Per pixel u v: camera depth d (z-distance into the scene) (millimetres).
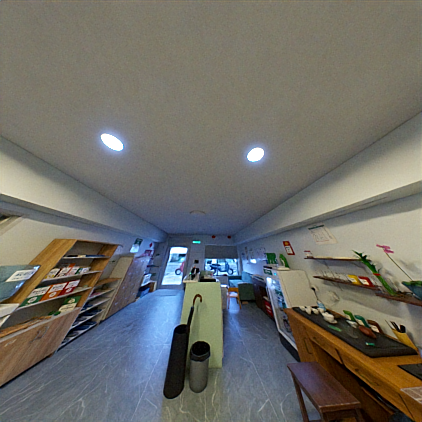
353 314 1166
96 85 630
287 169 1230
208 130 852
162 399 930
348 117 763
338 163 1143
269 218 2390
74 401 911
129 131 865
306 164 1160
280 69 569
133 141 942
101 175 1357
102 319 1940
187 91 649
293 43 499
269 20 450
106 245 2158
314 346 1018
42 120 799
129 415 836
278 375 1126
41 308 1379
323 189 1311
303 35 480
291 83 615
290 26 462
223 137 902
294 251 1990
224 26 463
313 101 686
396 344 806
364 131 847
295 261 1952
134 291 2748
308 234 1745
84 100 692
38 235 1315
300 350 1122
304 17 444
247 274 3709
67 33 482
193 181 1450
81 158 1117
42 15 446
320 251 1545
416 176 727
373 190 912
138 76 596
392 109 719
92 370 1154
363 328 910
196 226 3778
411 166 748
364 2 417
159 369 1171
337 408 646
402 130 794
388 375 613
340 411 651
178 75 592
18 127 846
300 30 470
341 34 477
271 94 658
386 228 996
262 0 415
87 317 1729
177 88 638
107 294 2135
